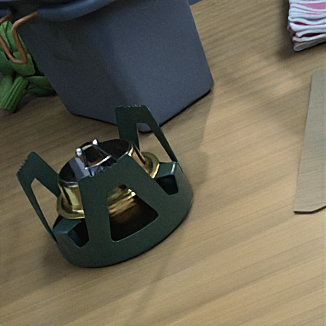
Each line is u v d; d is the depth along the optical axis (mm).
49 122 716
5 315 429
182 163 515
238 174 468
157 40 561
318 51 599
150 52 561
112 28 530
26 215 543
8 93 774
